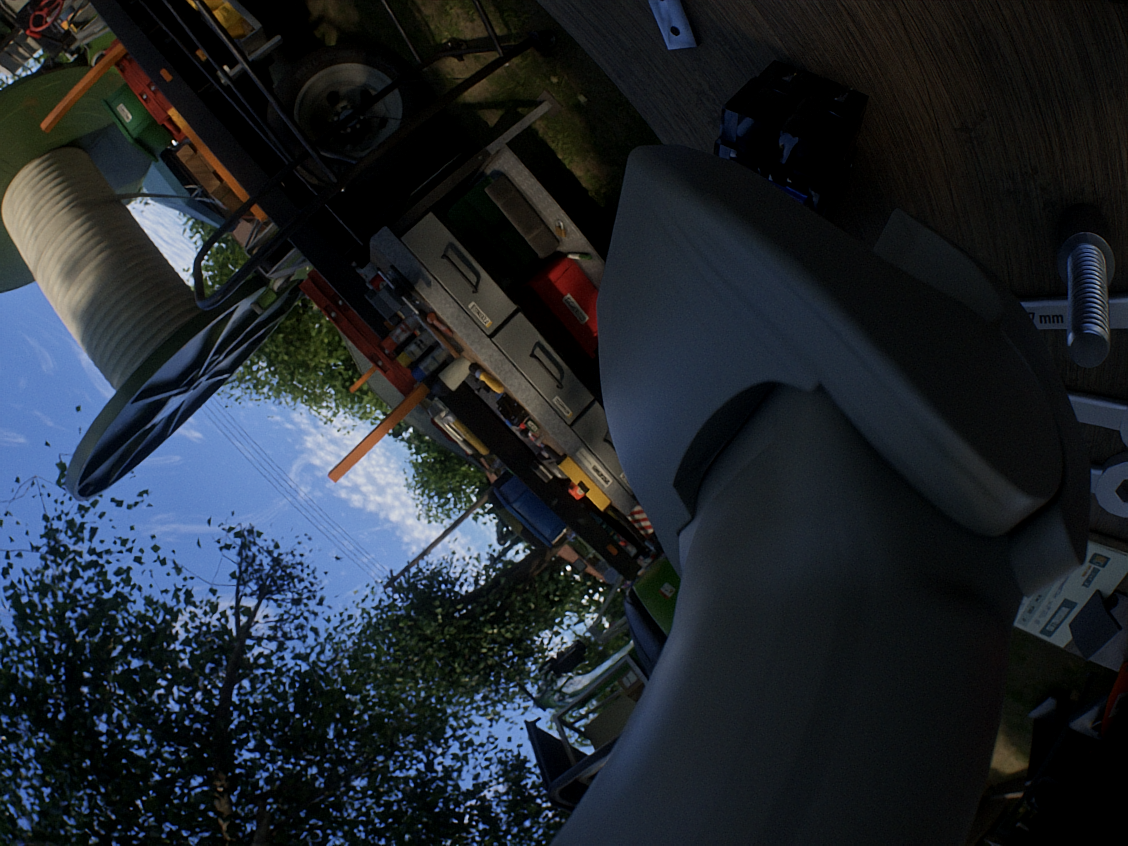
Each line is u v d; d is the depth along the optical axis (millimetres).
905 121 109
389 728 3231
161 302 2400
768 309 57
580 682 3274
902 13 78
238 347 3166
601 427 1448
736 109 133
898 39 87
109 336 2197
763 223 59
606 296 129
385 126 1993
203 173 1760
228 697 4153
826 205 122
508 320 1440
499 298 1347
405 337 1775
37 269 2094
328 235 1949
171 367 2123
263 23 2841
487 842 4126
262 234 1916
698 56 179
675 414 86
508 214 1508
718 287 67
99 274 2187
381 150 1005
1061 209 54
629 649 3061
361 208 2267
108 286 2206
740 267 61
